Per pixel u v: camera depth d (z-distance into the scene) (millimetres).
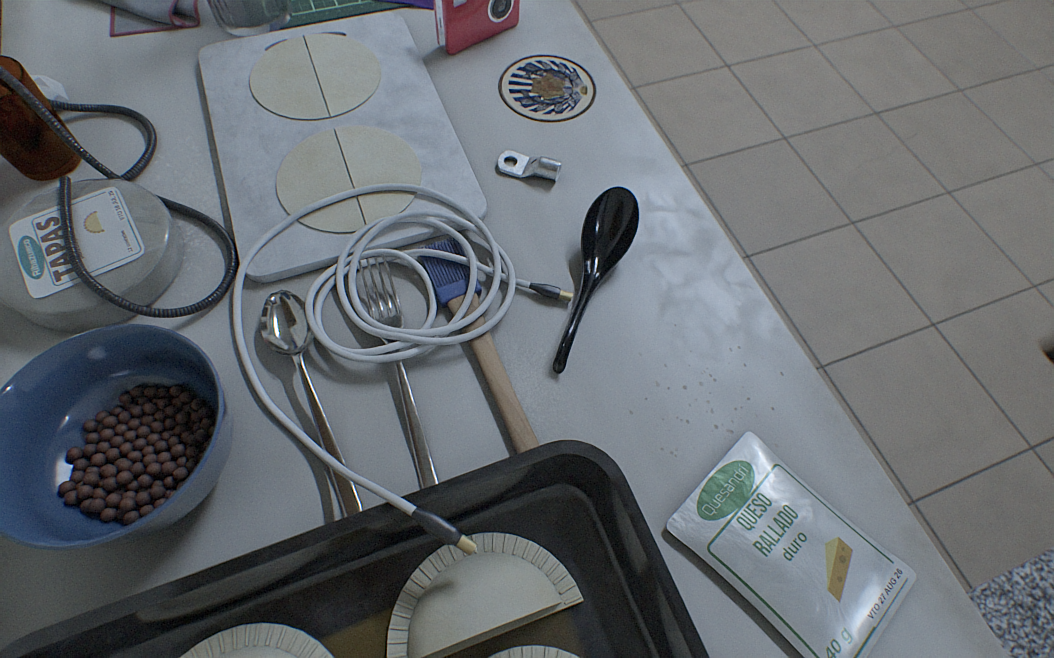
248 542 371
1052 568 1142
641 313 467
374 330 431
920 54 1876
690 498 393
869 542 383
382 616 354
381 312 453
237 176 496
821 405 438
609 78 596
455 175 510
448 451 406
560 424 419
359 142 519
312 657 336
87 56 570
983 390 1318
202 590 320
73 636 304
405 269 474
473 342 436
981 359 1356
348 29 593
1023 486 1217
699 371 445
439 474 398
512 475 361
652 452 413
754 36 1874
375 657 344
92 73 560
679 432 421
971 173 1637
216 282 459
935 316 1405
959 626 371
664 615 332
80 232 439
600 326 459
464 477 353
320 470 395
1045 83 1840
